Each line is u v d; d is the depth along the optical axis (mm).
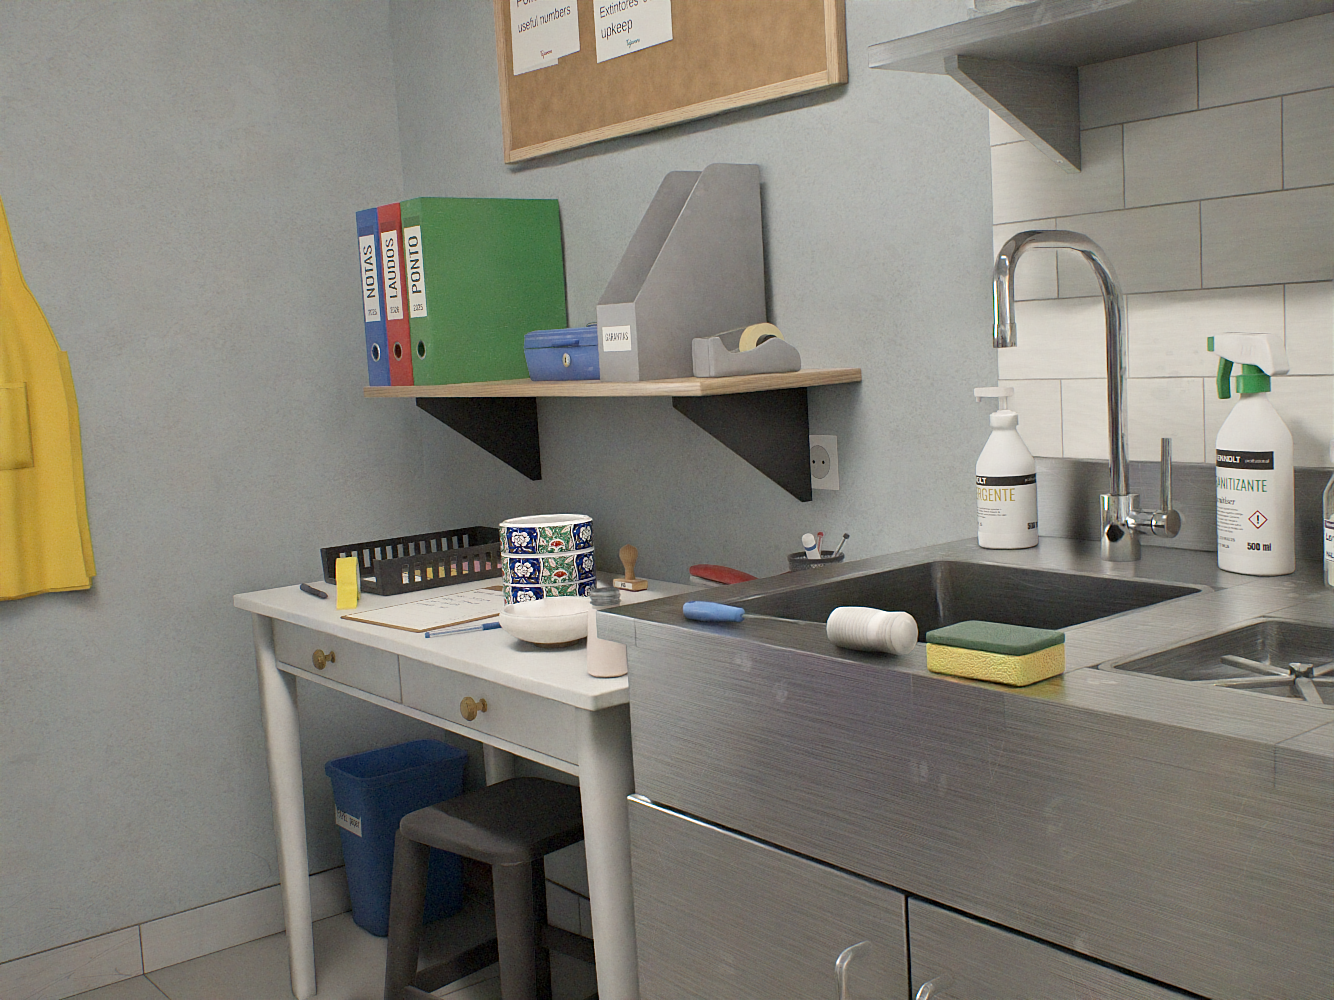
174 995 2775
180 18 2837
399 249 2561
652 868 1557
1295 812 962
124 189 2788
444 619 2289
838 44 2062
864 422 2130
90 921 2818
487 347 2580
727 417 2125
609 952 1850
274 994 2754
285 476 3013
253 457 2970
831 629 1295
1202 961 1031
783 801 1374
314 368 3040
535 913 2531
